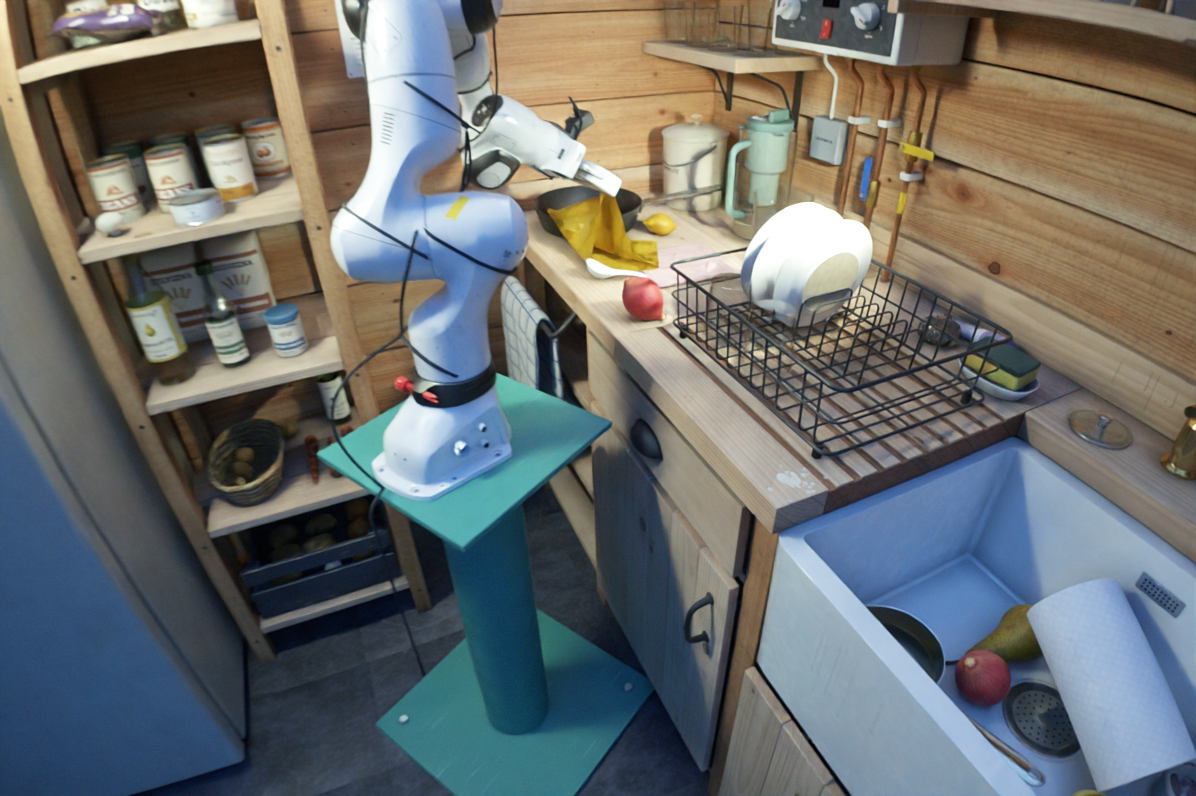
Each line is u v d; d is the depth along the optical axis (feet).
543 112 5.027
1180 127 2.433
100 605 3.221
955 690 2.723
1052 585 2.915
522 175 5.220
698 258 3.444
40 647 3.166
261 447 5.090
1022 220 3.288
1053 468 2.836
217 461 4.713
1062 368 3.209
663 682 4.436
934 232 3.852
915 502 2.806
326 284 3.848
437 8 2.450
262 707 4.840
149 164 3.437
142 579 3.566
